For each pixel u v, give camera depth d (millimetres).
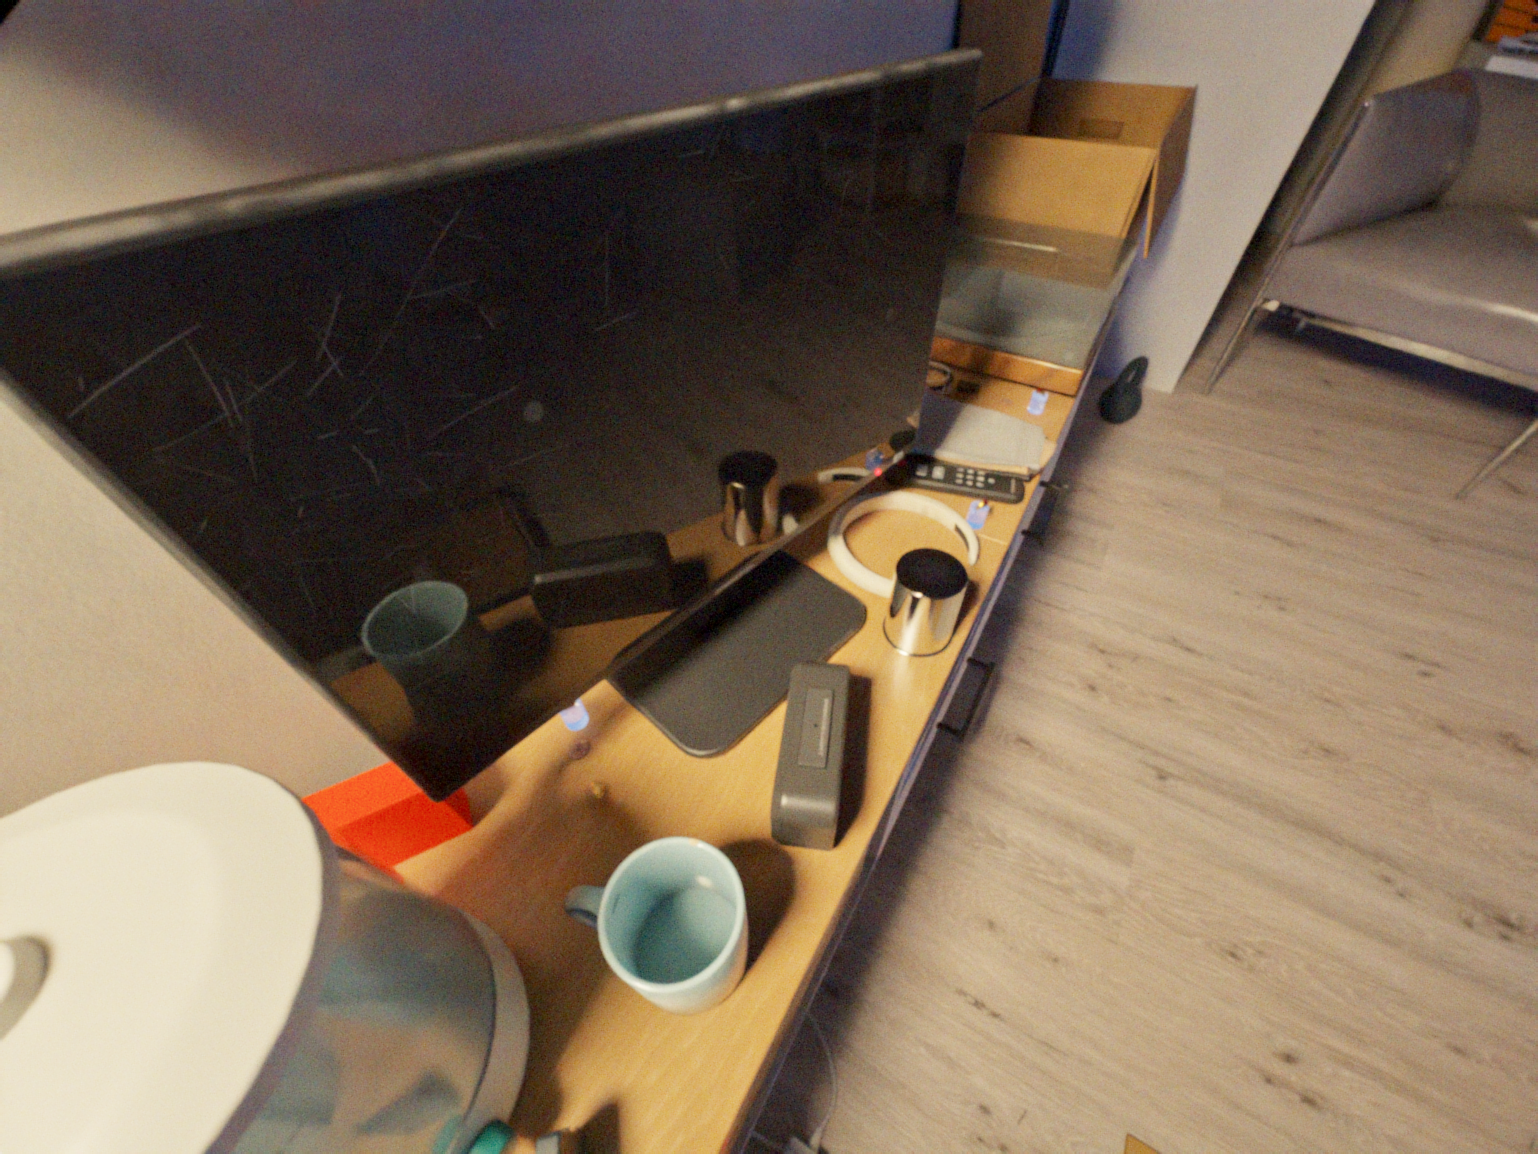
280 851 212
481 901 431
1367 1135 728
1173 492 1550
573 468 333
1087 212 1061
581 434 326
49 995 176
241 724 426
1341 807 994
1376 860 938
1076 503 1524
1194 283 1672
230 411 211
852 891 762
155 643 365
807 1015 809
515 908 428
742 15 591
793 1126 737
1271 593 1313
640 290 307
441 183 223
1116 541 1429
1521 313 1307
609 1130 348
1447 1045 784
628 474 365
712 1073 364
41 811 223
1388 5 2156
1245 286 2434
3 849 208
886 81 356
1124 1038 791
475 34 394
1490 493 1534
